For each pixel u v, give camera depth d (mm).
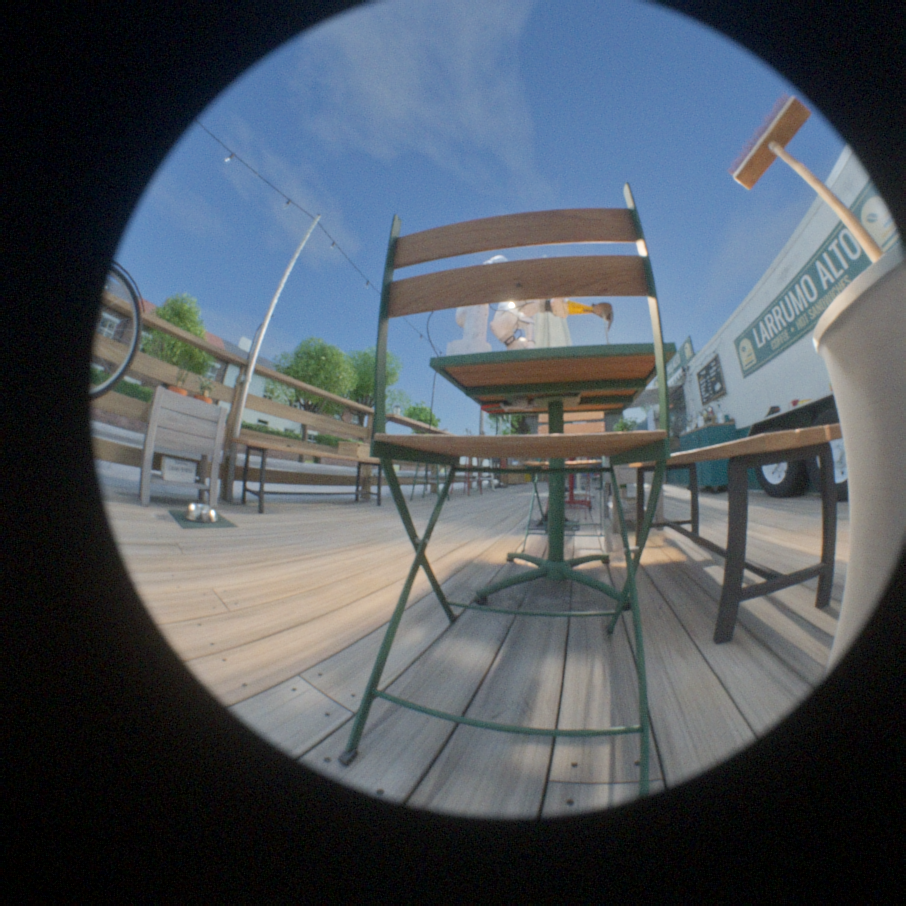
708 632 364
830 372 124
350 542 1060
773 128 246
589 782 99
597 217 335
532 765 136
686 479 3372
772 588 313
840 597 229
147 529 340
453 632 483
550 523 861
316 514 1472
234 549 576
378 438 340
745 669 210
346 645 350
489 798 84
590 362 733
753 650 247
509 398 1054
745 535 373
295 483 1790
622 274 326
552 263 343
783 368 1746
